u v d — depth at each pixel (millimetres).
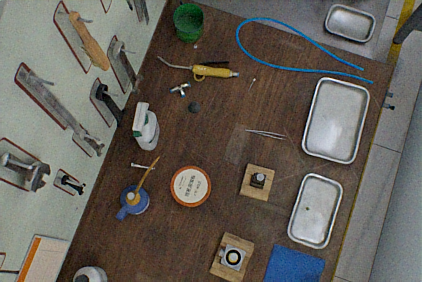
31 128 957
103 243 1629
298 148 1692
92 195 1608
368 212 2504
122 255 1622
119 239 1632
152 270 1614
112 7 1167
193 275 1612
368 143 1697
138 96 1722
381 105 1722
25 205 1053
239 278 1560
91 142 1265
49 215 1218
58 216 1287
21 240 1097
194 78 1723
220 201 1657
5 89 814
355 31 1824
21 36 808
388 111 2601
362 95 1723
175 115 1710
